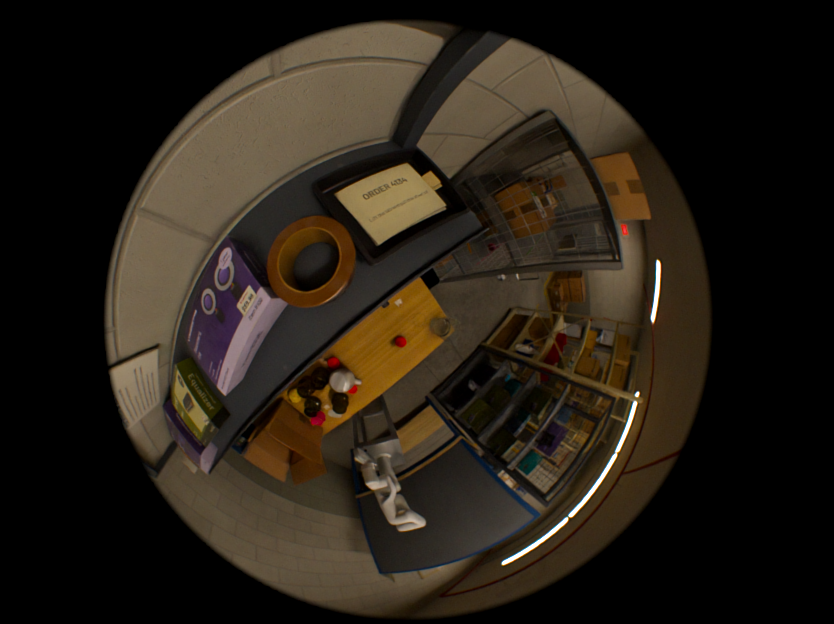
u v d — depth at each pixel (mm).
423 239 231
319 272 189
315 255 183
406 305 783
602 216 316
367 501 854
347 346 713
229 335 105
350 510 906
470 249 1113
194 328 73
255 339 139
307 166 145
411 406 1931
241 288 107
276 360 180
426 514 582
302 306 147
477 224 262
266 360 173
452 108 99
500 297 2206
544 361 1339
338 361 676
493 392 1537
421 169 205
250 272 110
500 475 2101
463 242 256
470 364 2005
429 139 218
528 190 433
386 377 799
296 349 190
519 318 2086
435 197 215
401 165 186
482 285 2048
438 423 1905
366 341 741
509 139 204
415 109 86
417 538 339
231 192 65
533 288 2557
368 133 139
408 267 230
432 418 1850
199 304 76
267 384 175
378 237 199
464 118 136
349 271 160
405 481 998
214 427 77
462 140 247
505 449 990
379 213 193
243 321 113
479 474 759
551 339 1366
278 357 181
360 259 206
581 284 2129
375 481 488
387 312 757
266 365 174
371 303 219
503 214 617
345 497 1109
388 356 787
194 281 92
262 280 129
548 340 1350
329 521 533
